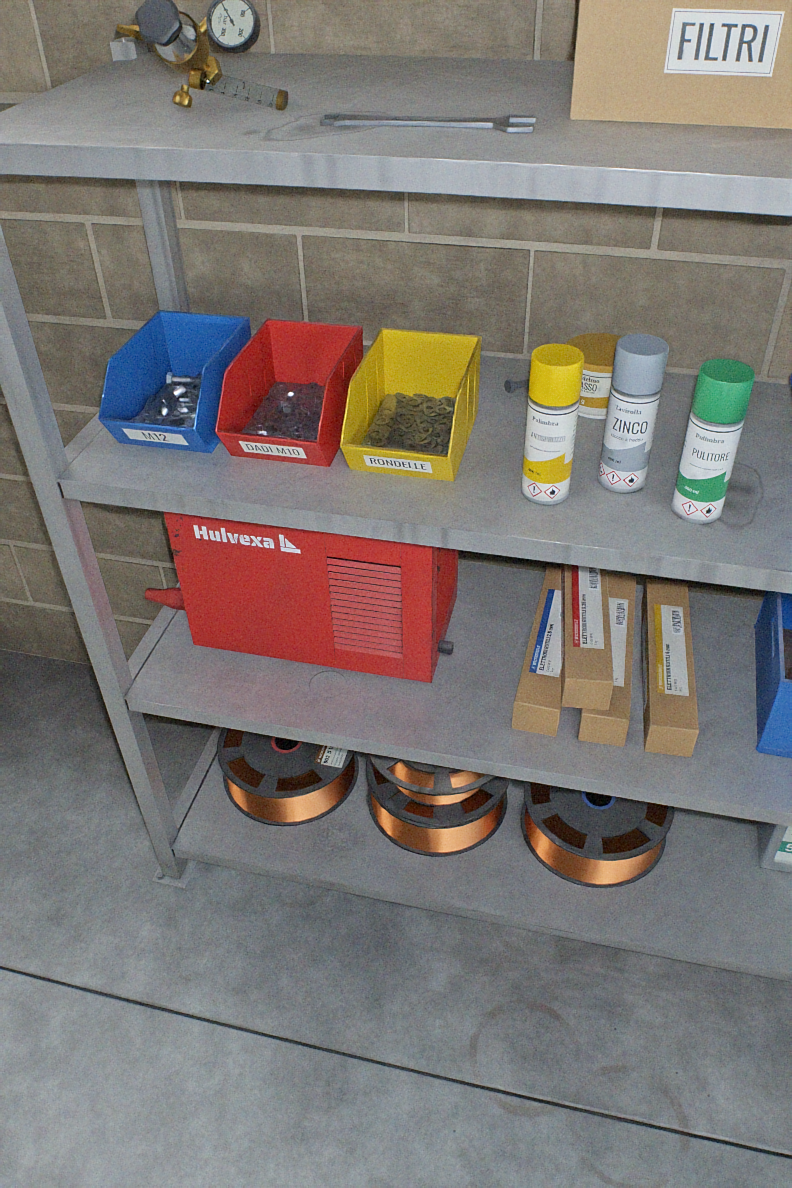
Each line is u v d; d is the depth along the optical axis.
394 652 1.563
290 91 1.146
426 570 1.424
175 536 1.506
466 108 1.058
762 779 1.436
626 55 0.958
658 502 1.230
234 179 0.969
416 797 1.842
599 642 1.492
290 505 1.244
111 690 1.594
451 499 1.246
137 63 1.313
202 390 1.287
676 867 1.833
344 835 1.911
